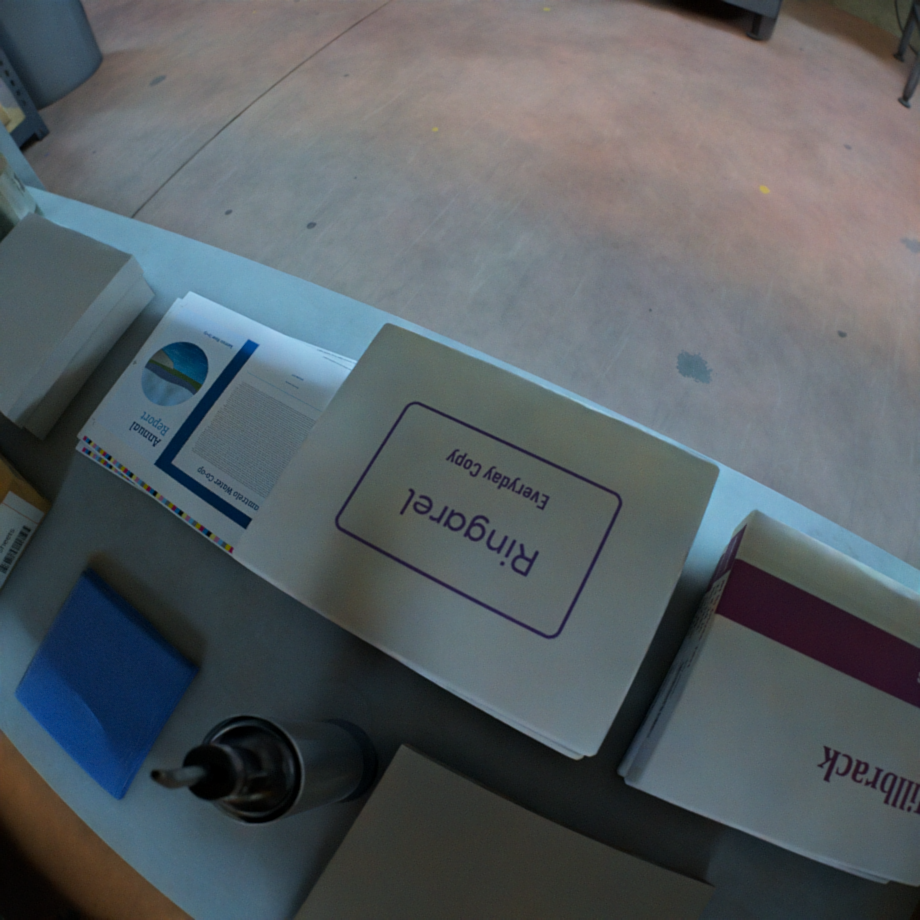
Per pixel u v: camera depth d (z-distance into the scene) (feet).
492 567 1.337
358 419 1.514
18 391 1.889
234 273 2.301
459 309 2.926
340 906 1.285
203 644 1.721
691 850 1.359
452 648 1.274
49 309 2.038
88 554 1.872
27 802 2.103
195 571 1.817
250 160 3.609
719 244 2.983
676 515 1.343
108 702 1.637
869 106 3.557
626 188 3.194
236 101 3.979
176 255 2.393
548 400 1.488
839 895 1.212
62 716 1.616
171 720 1.631
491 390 1.512
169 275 2.347
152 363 2.130
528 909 1.249
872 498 2.349
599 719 1.183
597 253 3.005
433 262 3.064
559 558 1.331
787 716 1.199
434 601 1.319
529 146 3.400
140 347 2.205
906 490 2.340
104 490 1.965
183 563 1.831
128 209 3.579
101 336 2.148
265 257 3.204
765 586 1.330
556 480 1.404
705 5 4.257
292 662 1.683
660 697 1.479
